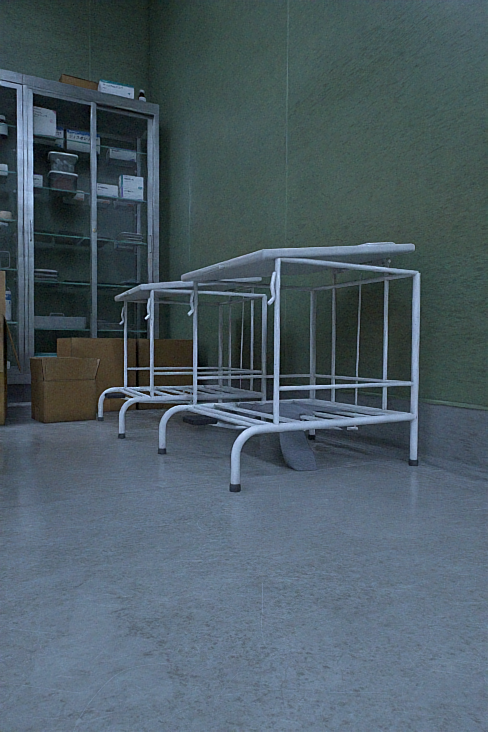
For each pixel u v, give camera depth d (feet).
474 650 1.685
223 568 2.299
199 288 6.232
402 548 2.544
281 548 2.534
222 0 8.029
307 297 6.049
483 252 3.950
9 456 4.615
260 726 1.339
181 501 3.298
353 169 5.295
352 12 5.286
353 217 5.302
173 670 1.569
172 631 1.785
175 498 3.363
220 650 1.675
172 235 10.157
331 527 2.837
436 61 4.334
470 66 4.038
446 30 4.240
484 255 3.943
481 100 3.954
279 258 3.640
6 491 3.498
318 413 4.330
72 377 6.811
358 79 5.213
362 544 2.593
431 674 1.559
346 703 1.428
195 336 4.889
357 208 5.245
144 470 4.124
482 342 3.966
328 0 5.640
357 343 5.005
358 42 5.208
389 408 4.851
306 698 1.448
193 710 1.397
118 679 1.525
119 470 4.118
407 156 4.634
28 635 1.754
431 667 1.593
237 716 1.375
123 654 1.649
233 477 3.520
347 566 2.329
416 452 4.347
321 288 5.407
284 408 4.412
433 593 2.077
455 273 4.183
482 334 3.965
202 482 3.768
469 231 4.061
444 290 4.282
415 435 4.337
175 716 1.374
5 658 1.624
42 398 6.655
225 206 8.001
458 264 4.156
